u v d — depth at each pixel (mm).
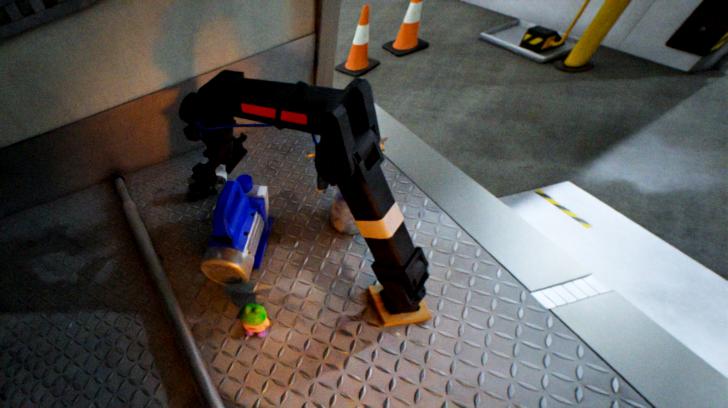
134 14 797
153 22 819
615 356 507
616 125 1871
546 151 1888
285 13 865
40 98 906
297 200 875
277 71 979
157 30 835
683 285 1305
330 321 655
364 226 507
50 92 899
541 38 2335
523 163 1880
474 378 537
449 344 576
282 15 868
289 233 815
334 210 739
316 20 896
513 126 2063
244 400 608
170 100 981
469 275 639
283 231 824
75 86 900
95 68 875
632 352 504
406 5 3411
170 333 733
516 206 1665
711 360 1129
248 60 936
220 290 767
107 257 933
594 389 490
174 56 892
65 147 1031
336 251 749
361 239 751
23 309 896
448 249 682
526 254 634
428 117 2314
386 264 538
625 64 2131
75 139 1016
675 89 1914
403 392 551
